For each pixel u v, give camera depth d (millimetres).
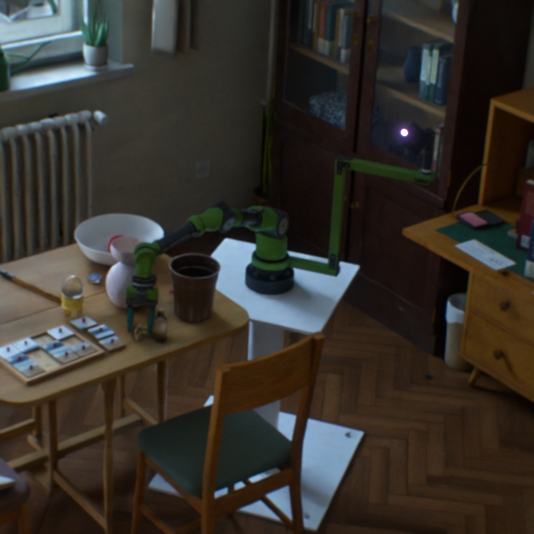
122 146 6248
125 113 6193
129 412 5109
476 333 5451
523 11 5371
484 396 5546
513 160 5290
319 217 6173
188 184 6579
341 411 5393
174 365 5624
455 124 5362
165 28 5934
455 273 5699
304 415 4207
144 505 4454
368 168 4495
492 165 5220
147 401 5382
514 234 5020
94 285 4544
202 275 4431
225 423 4410
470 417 5407
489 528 4807
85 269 4638
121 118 6189
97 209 6287
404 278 5816
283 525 4756
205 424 4400
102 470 4977
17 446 5080
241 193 6819
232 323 4375
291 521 4421
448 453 5185
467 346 5509
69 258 4701
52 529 4675
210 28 6326
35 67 5986
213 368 5620
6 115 5807
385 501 4905
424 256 5686
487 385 5619
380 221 5852
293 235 6343
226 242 5026
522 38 5426
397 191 5712
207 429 4375
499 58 5382
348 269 4890
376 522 4799
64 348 4161
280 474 4282
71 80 5893
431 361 5760
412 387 5574
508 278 4753
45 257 4699
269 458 4274
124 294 4354
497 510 4898
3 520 4079
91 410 5309
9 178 5928
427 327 5761
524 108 5031
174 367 5610
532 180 4869
